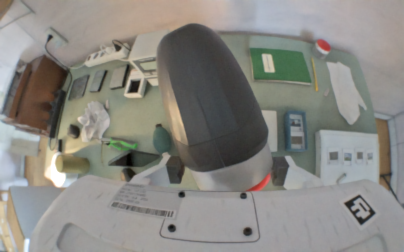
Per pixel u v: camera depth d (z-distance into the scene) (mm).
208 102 81
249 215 55
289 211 53
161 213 58
